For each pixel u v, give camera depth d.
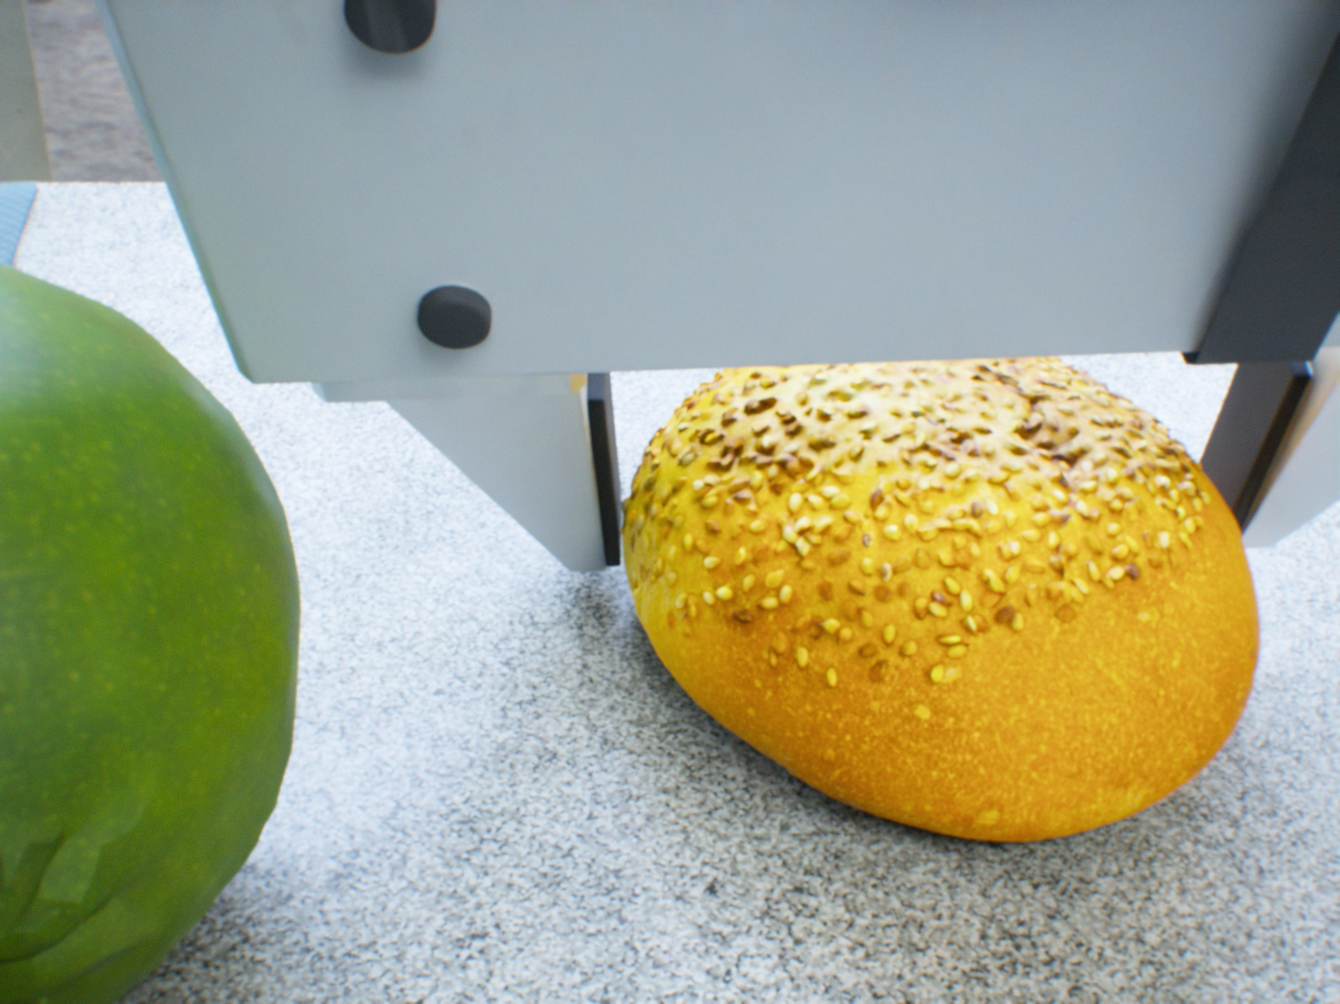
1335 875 0.165
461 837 0.158
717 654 0.160
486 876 0.154
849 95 0.107
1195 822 0.169
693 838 0.161
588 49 0.104
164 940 0.117
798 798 0.167
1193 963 0.154
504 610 0.187
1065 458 0.164
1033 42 0.104
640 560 0.172
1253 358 0.129
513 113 0.108
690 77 0.106
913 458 0.159
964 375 0.172
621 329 0.126
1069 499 0.158
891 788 0.153
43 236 0.253
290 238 0.117
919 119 0.109
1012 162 0.113
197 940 0.145
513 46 0.103
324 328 0.125
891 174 0.113
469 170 0.112
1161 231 0.118
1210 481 0.192
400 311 0.124
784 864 0.159
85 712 0.103
